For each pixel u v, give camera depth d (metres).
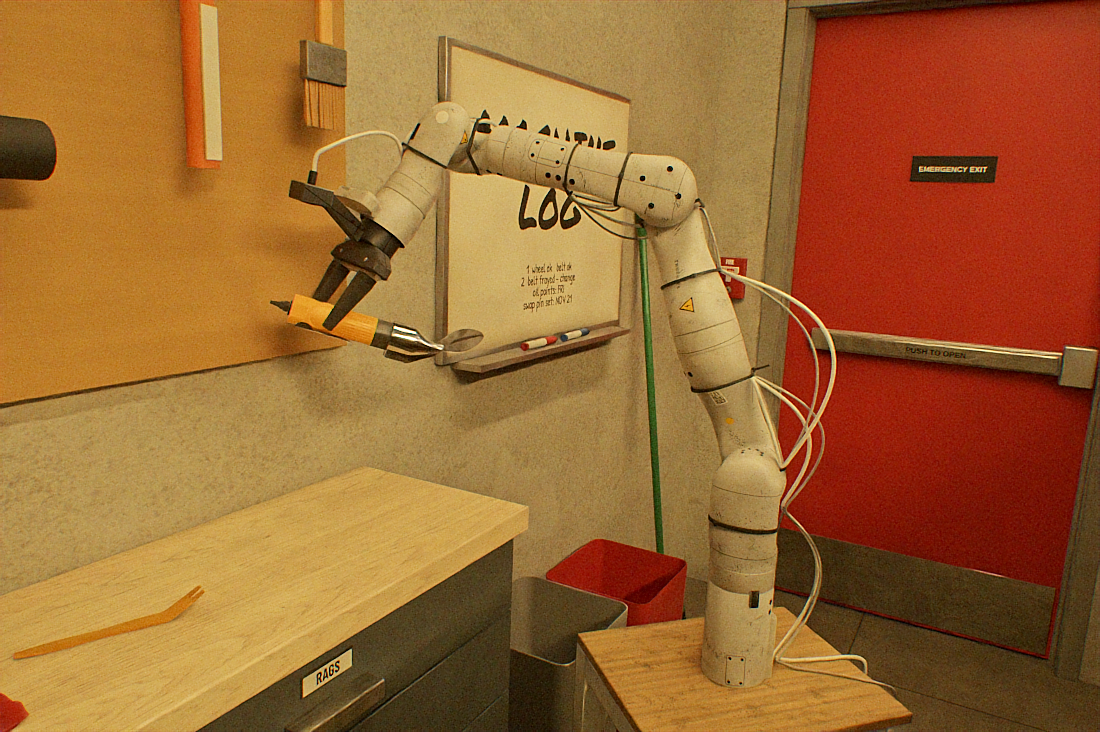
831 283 2.717
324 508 1.190
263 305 1.148
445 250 1.497
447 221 1.491
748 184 2.734
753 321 2.793
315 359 1.273
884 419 2.695
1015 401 2.496
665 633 1.257
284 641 0.825
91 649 0.796
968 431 2.574
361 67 1.280
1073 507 2.459
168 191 0.998
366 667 0.979
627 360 2.350
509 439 1.823
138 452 1.026
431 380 1.542
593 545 2.220
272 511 1.171
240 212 1.094
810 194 2.710
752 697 1.098
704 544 3.006
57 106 0.871
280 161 1.142
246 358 1.133
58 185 0.883
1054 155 2.355
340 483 1.300
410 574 0.992
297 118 1.159
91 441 0.970
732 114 2.727
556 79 1.766
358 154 1.298
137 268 0.975
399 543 1.077
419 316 1.486
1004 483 2.544
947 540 2.652
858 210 2.642
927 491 2.661
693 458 2.978
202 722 0.742
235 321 1.109
